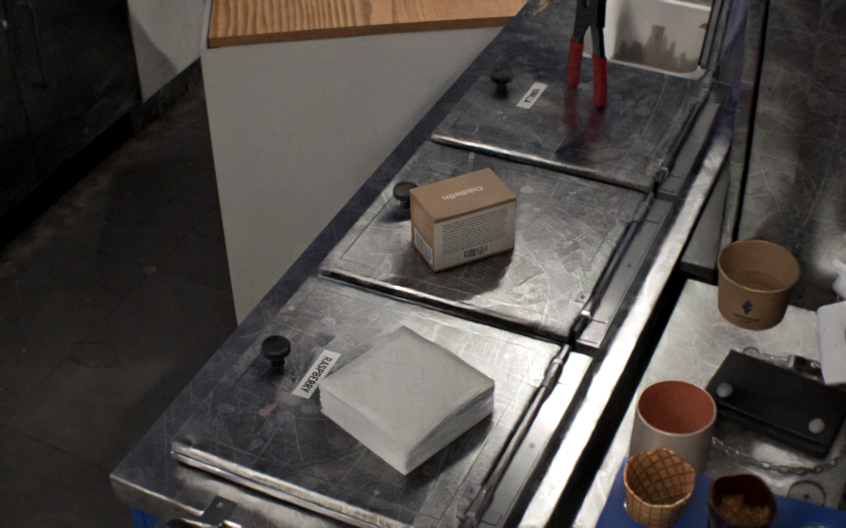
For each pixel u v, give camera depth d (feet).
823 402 4.178
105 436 8.276
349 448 3.995
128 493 4.046
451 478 3.883
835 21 4.077
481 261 4.772
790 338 4.526
